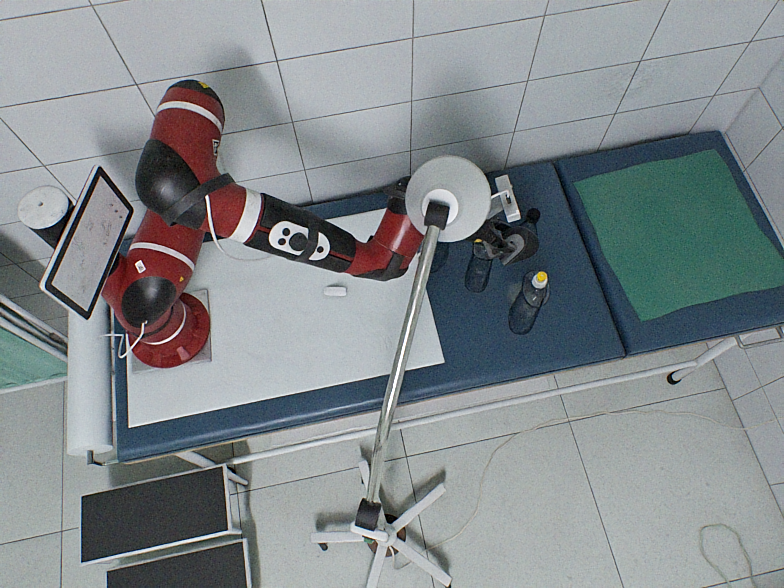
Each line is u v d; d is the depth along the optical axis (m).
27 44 1.133
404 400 1.516
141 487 1.784
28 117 1.292
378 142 1.614
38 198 1.008
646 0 1.352
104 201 1.133
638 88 1.634
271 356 1.545
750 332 1.624
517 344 1.550
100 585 1.969
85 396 1.505
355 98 1.444
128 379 1.526
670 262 1.633
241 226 0.949
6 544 2.025
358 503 2.058
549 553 1.984
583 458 2.106
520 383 1.971
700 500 2.043
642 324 1.568
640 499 2.047
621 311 1.584
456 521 2.029
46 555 2.009
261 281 1.631
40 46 1.142
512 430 2.149
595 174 1.758
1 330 1.572
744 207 1.698
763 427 2.028
